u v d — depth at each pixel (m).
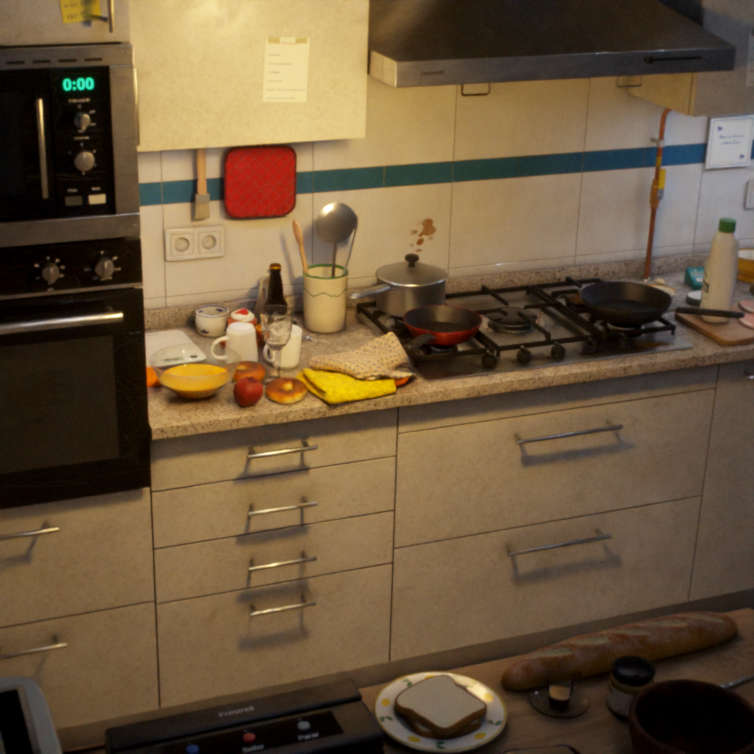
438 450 3.438
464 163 3.822
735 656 2.290
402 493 3.447
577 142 3.927
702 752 2.051
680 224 4.160
